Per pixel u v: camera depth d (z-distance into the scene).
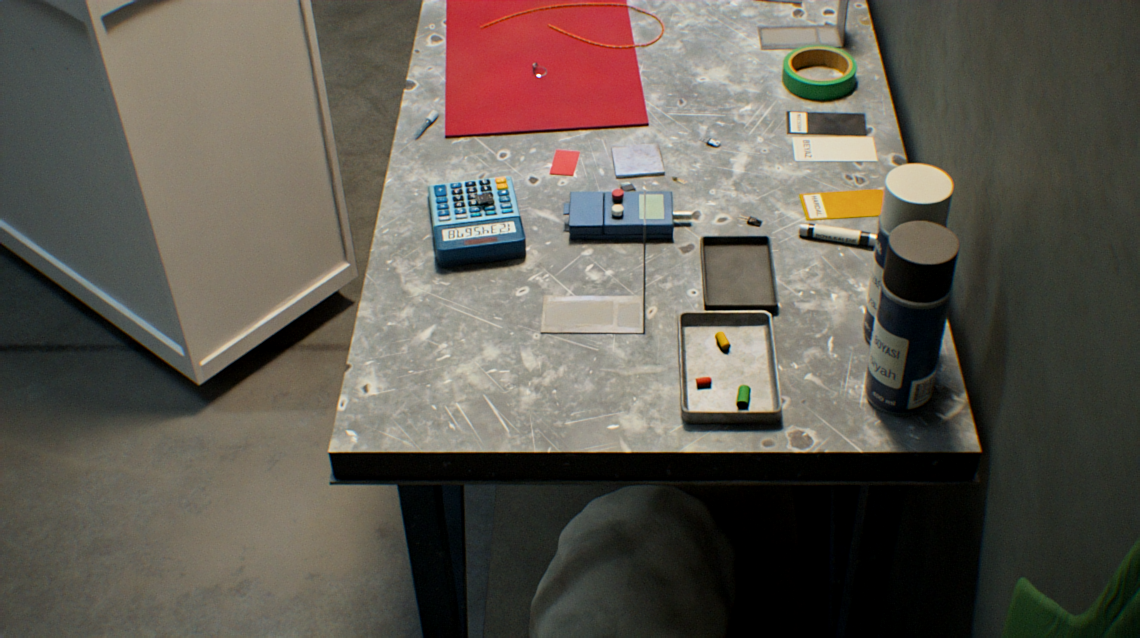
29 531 2.460
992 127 1.360
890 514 1.509
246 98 2.412
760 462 1.385
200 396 2.697
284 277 2.679
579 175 1.723
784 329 1.506
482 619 2.292
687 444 1.386
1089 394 1.077
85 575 2.384
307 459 2.566
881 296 1.334
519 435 1.402
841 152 1.741
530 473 1.406
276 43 2.411
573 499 2.153
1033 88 1.222
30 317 2.883
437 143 1.783
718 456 1.381
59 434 2.633
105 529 2.458
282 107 2.486
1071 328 1.120
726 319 1.506
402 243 1.635
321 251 2.729
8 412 2.680
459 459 1.395
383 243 1.636
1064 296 1.137
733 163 1.732
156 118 2.281
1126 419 0.997
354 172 3.225
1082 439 1.094
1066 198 1.131
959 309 1.499
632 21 1.993
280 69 2.444
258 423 2.638
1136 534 0.978
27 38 2.324
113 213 2.478
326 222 2.705
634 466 1.394
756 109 1.818
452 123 1.808
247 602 2.332
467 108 1.832
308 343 2.799
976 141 1.422
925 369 1.365
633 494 2.008
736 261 1.588
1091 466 1.073
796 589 2.015
